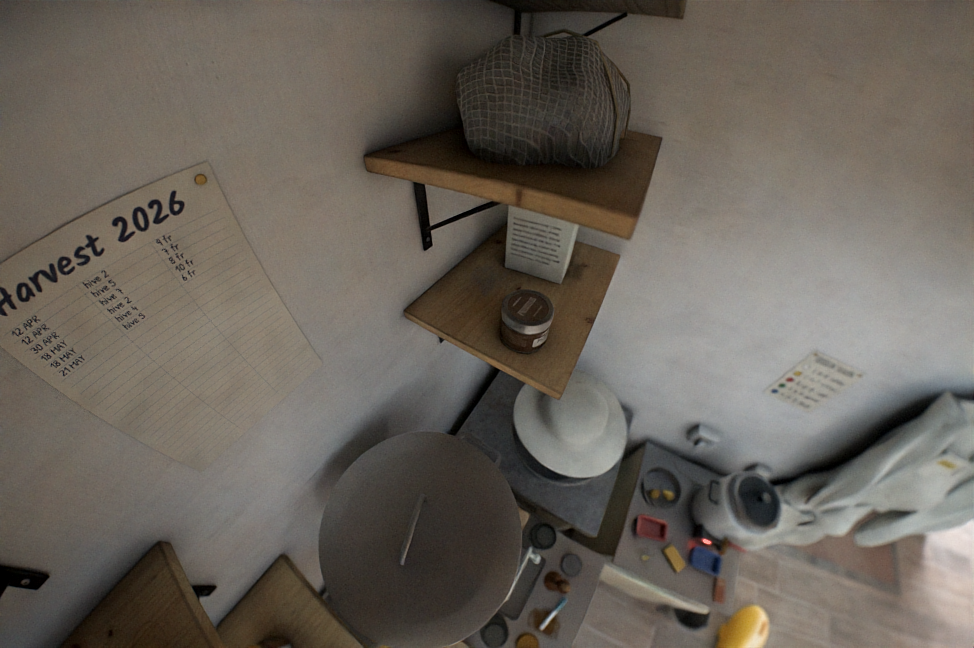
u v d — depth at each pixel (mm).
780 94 325
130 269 154
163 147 149
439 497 385
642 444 1117
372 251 390
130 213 144
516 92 219
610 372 964
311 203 283
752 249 494
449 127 421
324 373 391
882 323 377
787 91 316
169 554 202
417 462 425
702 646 859
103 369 149
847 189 329
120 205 136
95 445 147
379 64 275
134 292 161
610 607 1077
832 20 218
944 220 231
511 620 587
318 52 216
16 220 79
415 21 282
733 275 547
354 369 448
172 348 200
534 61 212
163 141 147
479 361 1025
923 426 311
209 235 203
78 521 128
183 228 182
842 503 469
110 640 110
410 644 247
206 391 239
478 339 456
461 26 343
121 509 168
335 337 387
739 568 1105
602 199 210
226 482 284
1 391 81
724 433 815
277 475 363
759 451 763
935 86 165
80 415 135
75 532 124
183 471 230
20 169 74
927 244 266
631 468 1067
